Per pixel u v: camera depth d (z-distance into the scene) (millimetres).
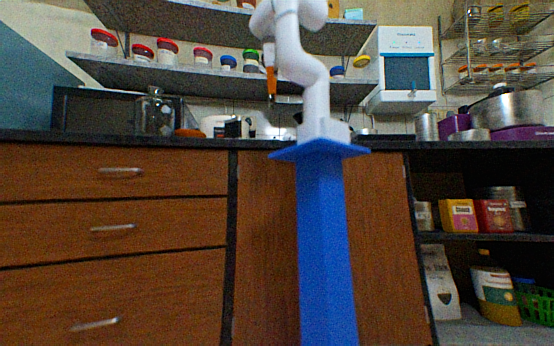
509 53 1785
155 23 1475
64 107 1074
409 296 949
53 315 793
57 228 828
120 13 1428
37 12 1501
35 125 1143
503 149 1107
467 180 1673
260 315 863
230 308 862
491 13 1704
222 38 1563
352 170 1003
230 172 938
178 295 838
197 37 1561
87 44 1509
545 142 1111
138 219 859
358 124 1672
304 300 639
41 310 792
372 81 1439
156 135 891
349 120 1667
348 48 1673
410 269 967
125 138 874
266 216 920
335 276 611
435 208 1398
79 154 870
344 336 599
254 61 1386
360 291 926
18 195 831
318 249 615
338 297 606
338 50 1690
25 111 1105
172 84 1406
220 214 897
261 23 884
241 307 858
